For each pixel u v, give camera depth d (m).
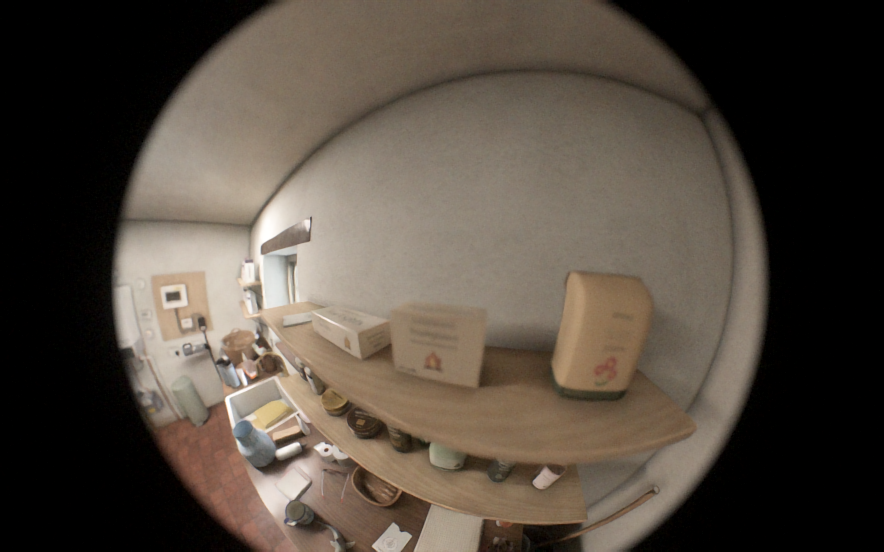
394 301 0.389
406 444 0.278
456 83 0.264
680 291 0.130
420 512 0.261
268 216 0.847
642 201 0.159
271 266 1.028
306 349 0.232
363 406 0.153
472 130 0.276
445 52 0.173
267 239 0.853
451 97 0.277
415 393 0.176
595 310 0.124
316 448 0.445
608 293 0.120
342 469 0.393
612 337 0.112
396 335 0.213
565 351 0.152
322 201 0.487
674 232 0.128
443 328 0.192
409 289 0.369
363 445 0.276
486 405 0.155
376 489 0.337
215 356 0.790
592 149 0.187
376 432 0.321
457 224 0.315
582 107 0.167
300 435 0.482
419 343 0.203
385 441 0.304
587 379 0.125
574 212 0.229
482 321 0.177
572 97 0.168
